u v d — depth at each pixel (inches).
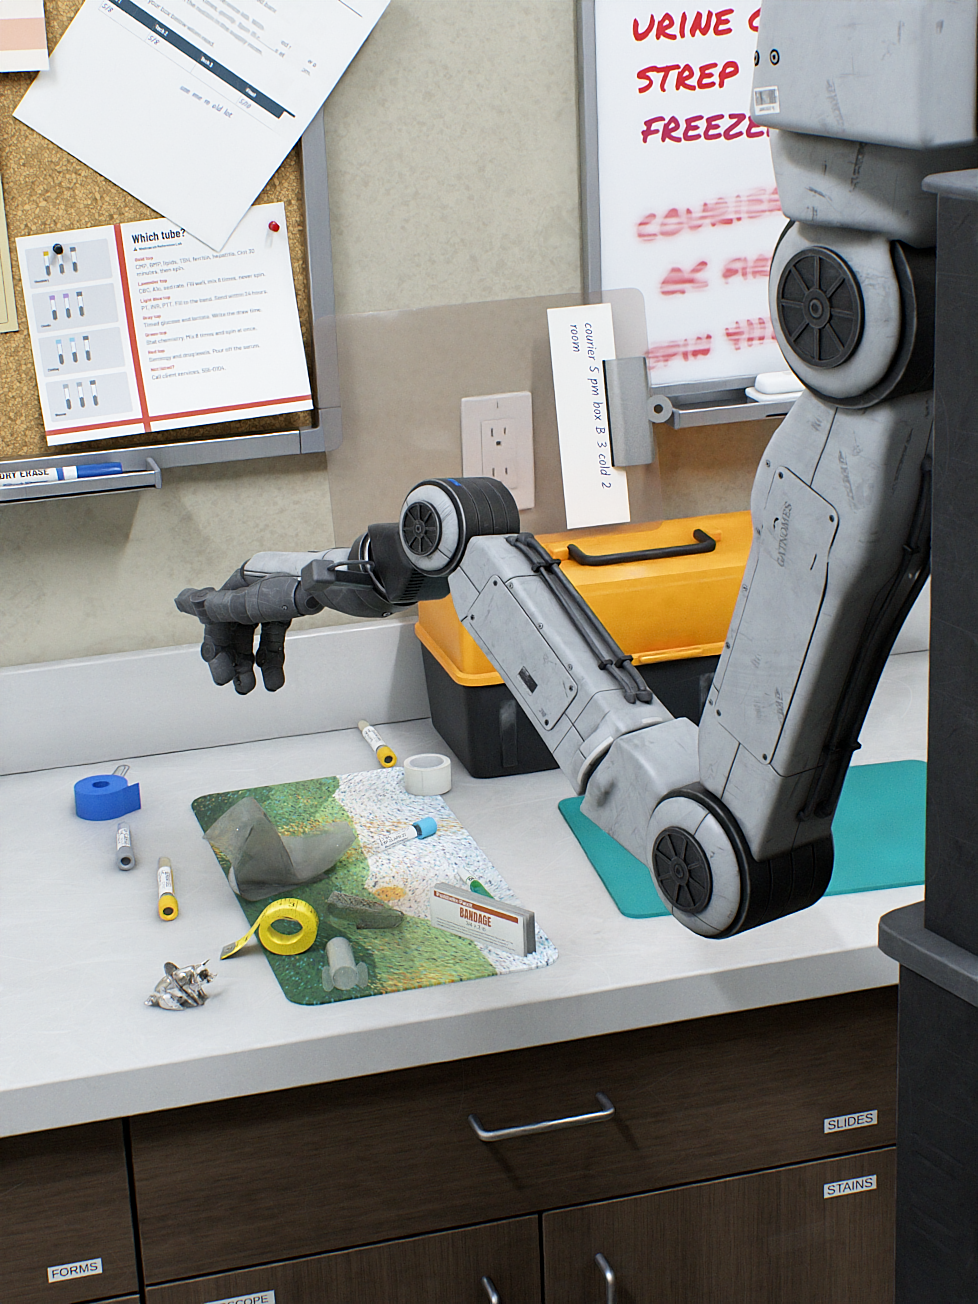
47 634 90.64
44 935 77.82
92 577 90.47
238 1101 71.76
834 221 52.23
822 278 53.41
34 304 86.39
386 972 74.22
